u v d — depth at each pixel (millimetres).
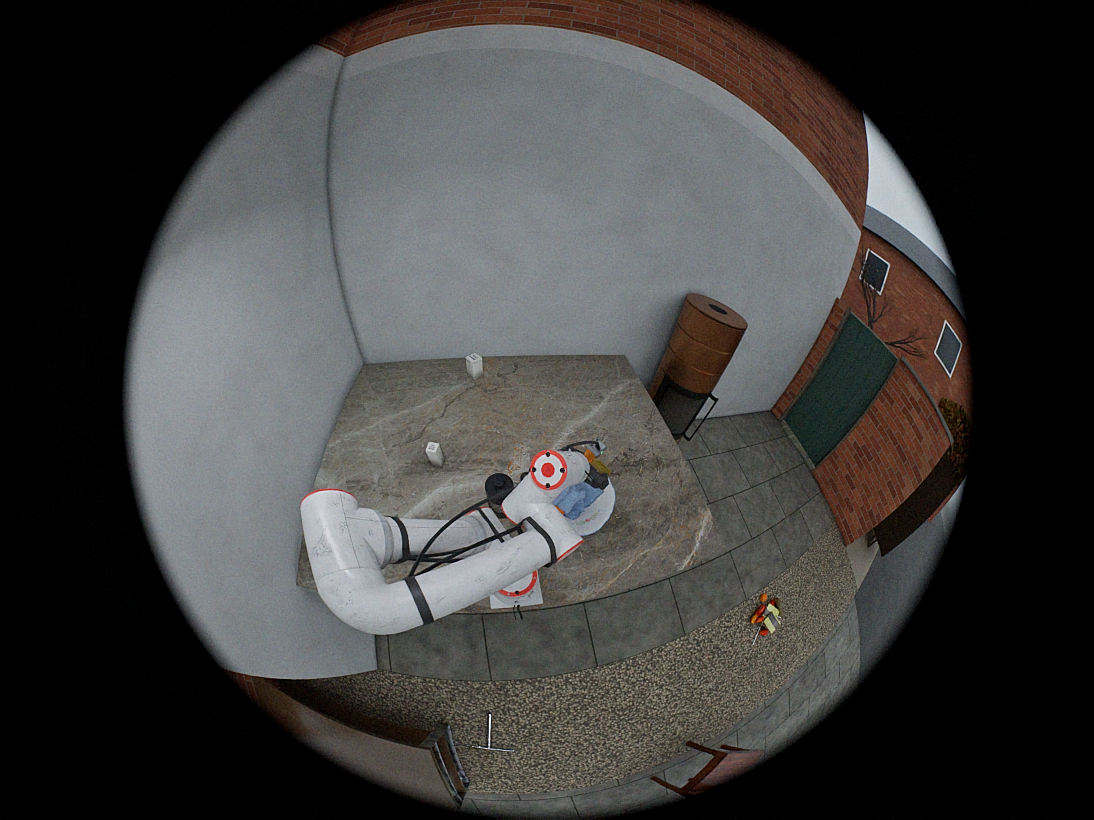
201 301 206
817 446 2012
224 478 319
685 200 1037
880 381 1110
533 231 1120
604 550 794
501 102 623
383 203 854
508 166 871
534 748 463
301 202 543
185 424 179
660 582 1347
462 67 429
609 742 487
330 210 771
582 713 689
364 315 1232
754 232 1150
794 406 2409
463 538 520
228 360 372
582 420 1224
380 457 945
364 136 565
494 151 806
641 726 562
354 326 1258
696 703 620
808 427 2174
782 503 1756
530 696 777
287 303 657
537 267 1257
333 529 263
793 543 1432
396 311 1269
